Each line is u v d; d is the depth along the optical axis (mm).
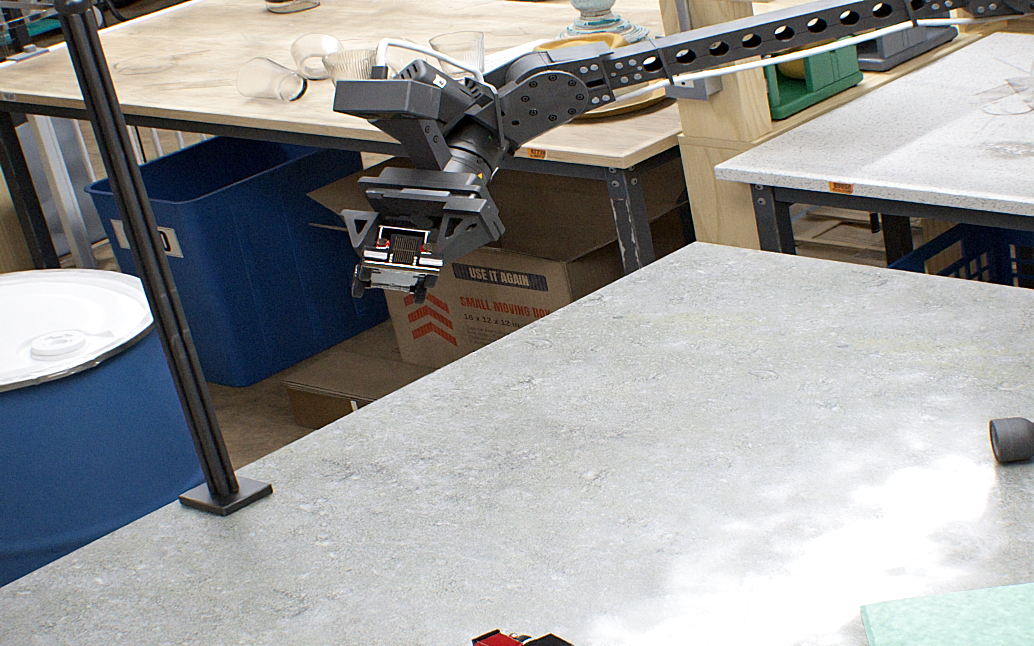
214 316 4304
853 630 1729
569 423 2163
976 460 1980
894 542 1856
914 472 1973
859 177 3027
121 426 2919
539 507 2000
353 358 4184
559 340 2365
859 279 2425
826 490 1961
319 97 3754
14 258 4505
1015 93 3304
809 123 3284
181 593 1925
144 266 1967
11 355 2910
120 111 1894
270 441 4137
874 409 2107
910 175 3010
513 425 2175
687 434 2106
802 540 1880
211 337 4346
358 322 4580
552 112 1853
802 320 2335
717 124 3249
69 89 4026
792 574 1826
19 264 4517
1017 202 2867
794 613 1766
